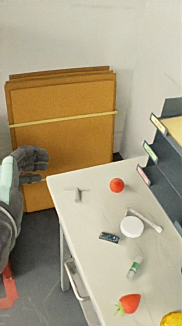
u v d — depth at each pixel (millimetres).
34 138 1256
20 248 1310
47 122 1239
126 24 1170
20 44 1058
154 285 500
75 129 1309
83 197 652
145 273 518
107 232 585
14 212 291
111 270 519
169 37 1044
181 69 1025
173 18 990
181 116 647
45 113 1214
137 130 1462
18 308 1083
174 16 981
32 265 1249
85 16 1078
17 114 1168
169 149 679
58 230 1413
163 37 1080
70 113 1258
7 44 1036
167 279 511
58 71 1196
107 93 1272
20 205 309
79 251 544
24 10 968
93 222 601
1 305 1080
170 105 617
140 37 1242
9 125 1178
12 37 1025
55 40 1105
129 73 1365
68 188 657
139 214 627
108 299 473
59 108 1226
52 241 1360
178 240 582
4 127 1302
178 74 1050
